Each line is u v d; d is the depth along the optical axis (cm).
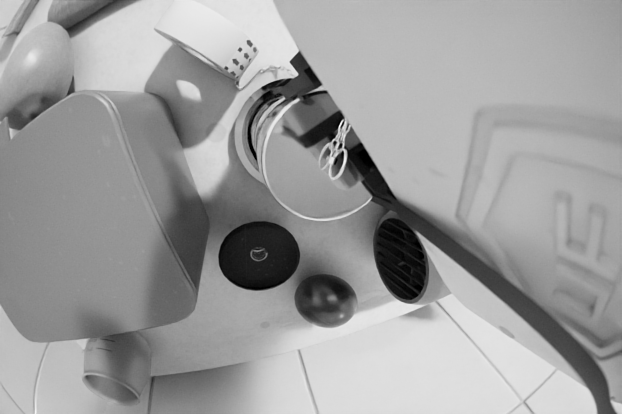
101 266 9.1
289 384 26.3
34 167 6.8
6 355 8.1
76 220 8.1
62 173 7.3
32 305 8.6
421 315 32.3
